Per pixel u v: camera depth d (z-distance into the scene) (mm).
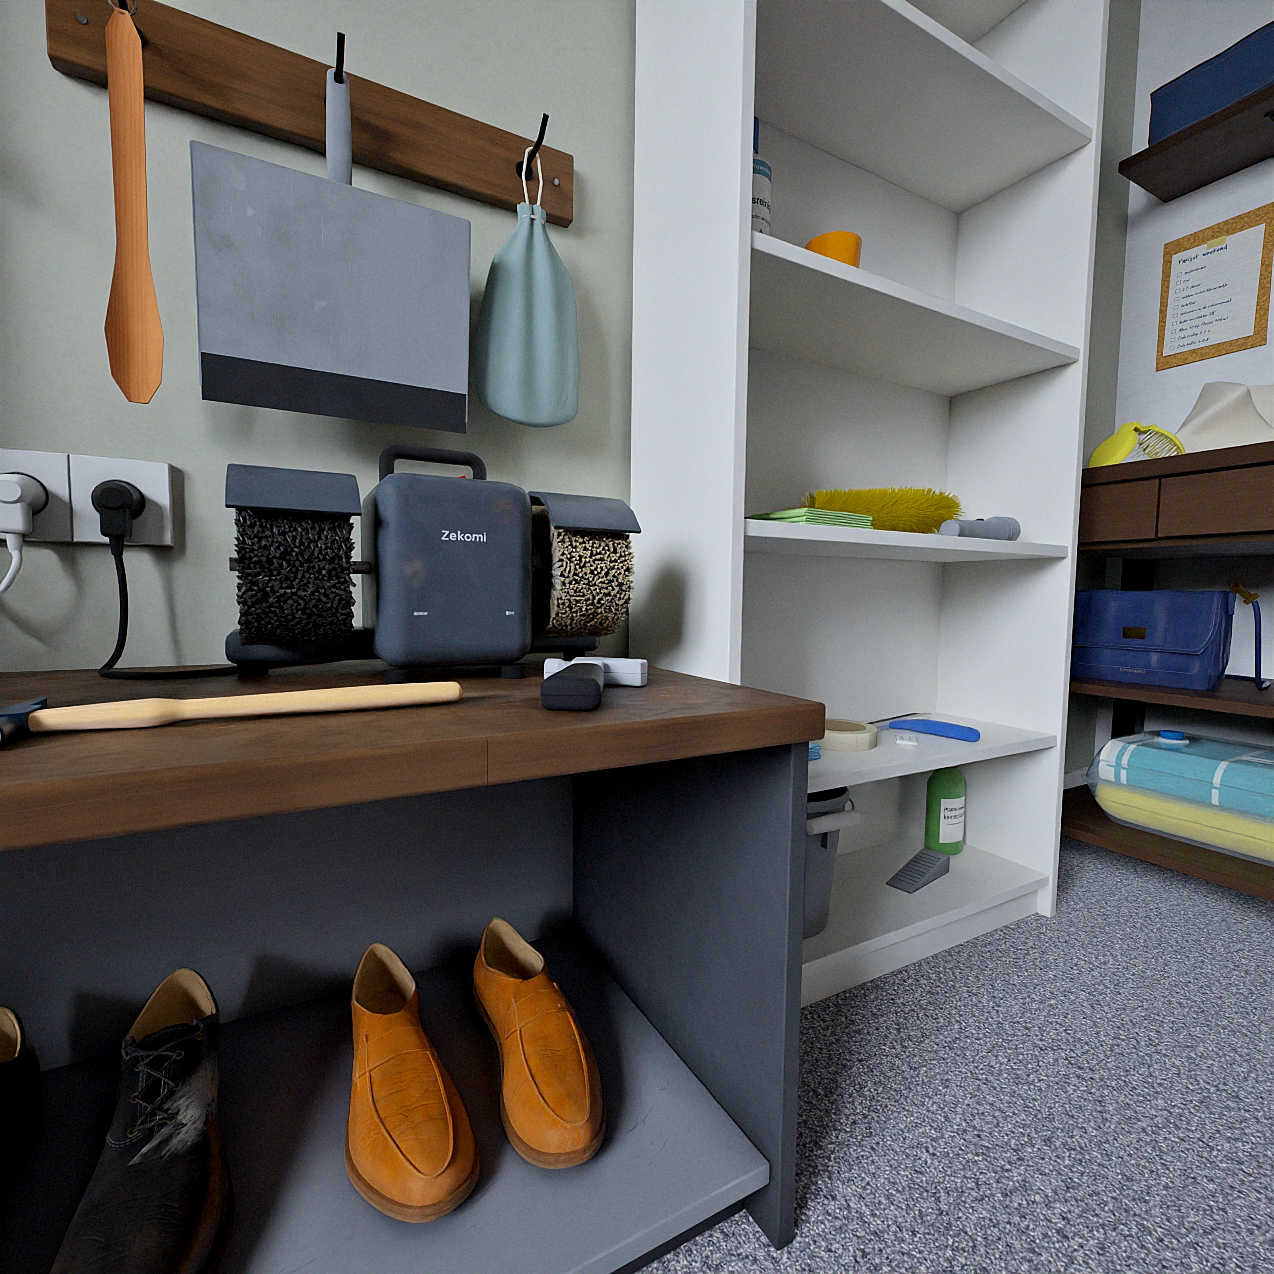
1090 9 954
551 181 779
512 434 797
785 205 956
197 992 596
